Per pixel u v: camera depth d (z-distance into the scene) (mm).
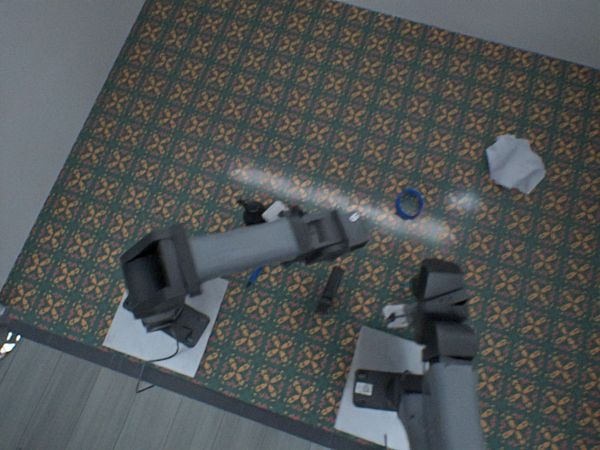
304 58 1065
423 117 1019
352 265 928
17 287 924
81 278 928
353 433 832
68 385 1643
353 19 1093
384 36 1079
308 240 554
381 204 964
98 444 1588
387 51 1068
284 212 653
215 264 503
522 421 844
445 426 513
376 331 882
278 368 875
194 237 508
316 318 900
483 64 1055
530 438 836
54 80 888
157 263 533
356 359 868
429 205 962
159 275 528
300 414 852
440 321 602
